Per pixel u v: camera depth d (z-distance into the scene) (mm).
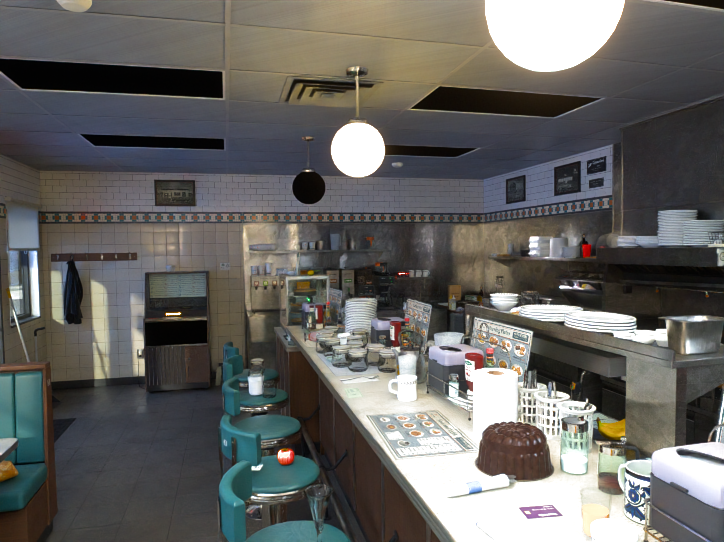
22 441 3130
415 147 5418
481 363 2025
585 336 1765
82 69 2950
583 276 5590
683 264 3679
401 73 3109
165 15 2290
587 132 4769
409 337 2972
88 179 6661
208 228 7051
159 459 4389
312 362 3000
